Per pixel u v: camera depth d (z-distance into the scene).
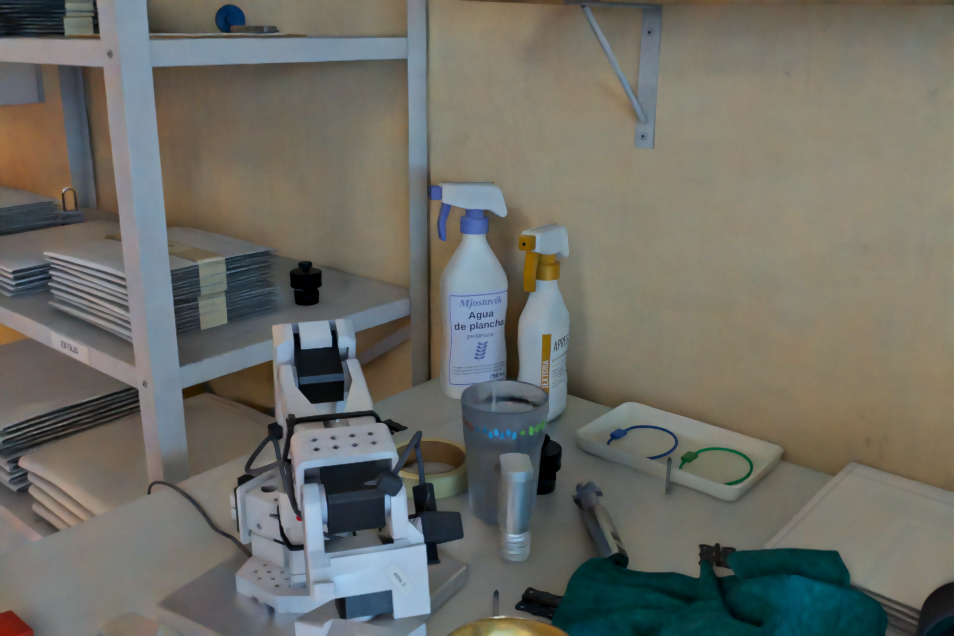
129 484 1.288
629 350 1.139
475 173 1.237
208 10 1.538
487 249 1.115
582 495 0.883
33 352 1.750
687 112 1.016
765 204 0.981
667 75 1.021
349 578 0.448
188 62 0.964
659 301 1.095
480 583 0.773
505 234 1.227
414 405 1.137
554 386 1.077
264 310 1.234
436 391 1.181
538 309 1.050
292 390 0.545
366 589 0.450
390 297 1.307
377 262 1.406
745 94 0.967
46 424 1.490
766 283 1.001
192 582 0.738
